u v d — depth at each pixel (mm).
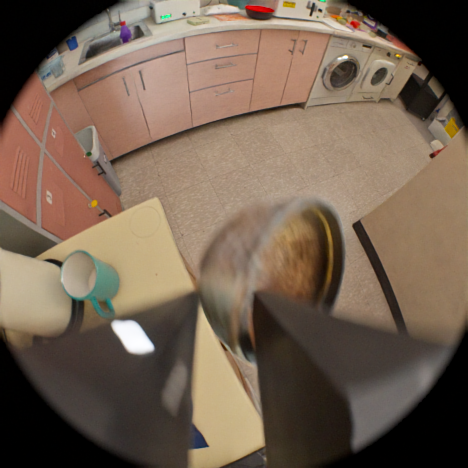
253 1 940
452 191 612
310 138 1700
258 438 297
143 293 386
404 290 1102
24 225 325
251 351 81
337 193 1537
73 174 674
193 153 1579
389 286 1240
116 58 780
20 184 325
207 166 1546
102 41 851
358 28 1124
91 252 404
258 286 156
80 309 348
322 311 55
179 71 1040
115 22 792
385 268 1247
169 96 1184
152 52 856
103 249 408
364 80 1592
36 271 267
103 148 1284
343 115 1861
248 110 1602
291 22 925
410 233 960
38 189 409
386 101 2111
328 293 136
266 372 60
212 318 92
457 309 668
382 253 1241
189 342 70
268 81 1373
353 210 1500
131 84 971
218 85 1261
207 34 864
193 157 1567
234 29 864
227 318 81
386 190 1591
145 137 1406
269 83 1395
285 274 157
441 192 679
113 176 1304
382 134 1838
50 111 517
